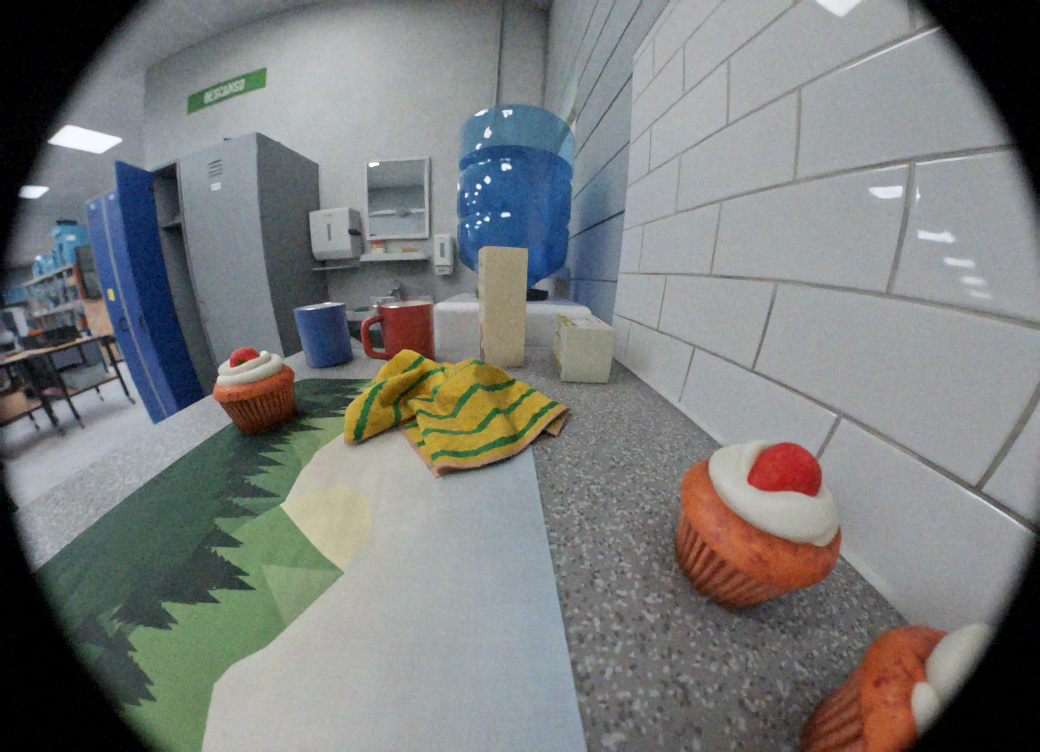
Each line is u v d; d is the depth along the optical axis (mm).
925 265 59
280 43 782
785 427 145
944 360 55
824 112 86
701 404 235
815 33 67
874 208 77
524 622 83
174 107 742
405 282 1514
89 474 79
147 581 52
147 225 660
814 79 83
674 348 280
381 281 1492
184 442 144
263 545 93
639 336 360
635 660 69
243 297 970
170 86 664
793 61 89
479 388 212
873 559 74
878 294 84
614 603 91
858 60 55
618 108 377
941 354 56
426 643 72
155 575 56
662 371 304
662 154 265
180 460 125
